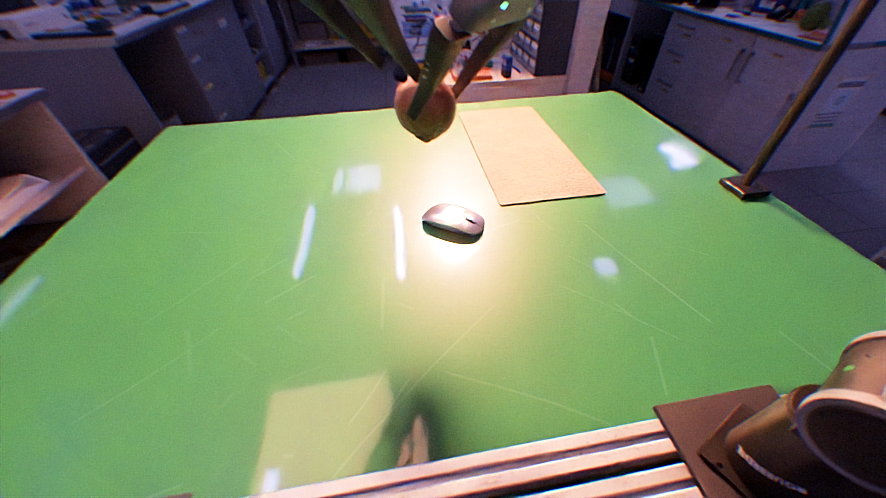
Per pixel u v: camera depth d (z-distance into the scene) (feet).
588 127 2.842
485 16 0.884
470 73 1.294
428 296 1.565
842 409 0.625
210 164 2.502
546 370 1.294
